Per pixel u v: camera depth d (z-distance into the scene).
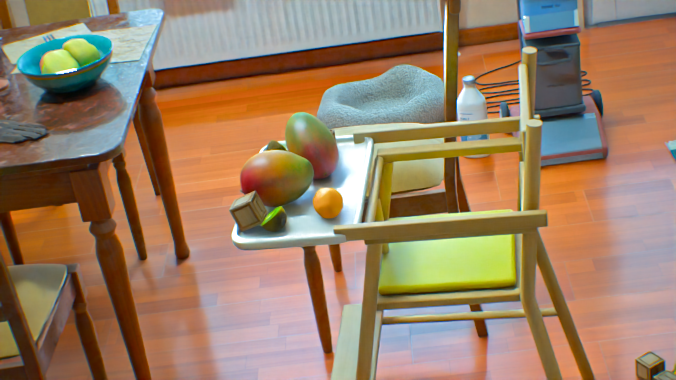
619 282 3.450
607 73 4.608
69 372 3.445
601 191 3.884
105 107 3.036
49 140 2.916
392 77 4.601
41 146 2.893
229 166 4.385
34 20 3.971
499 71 4.755
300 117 2.611
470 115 4.109
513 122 2.699
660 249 3.562
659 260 3.515
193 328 3.546
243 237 2.475
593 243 3.637
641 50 4.740
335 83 4.871
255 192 2.494
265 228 2.461
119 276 3.033
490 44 4.989
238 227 2.481
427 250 2.638
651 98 4.384
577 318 3.334
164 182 3.755
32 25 3.621
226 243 3.930
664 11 4.973
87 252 4.003
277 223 2.457
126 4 4.788
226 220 4.056
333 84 4.866
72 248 4.039
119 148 2.849
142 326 3.591
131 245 4.002
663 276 3.445
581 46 4.849
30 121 3.026
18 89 3.213
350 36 4.860
